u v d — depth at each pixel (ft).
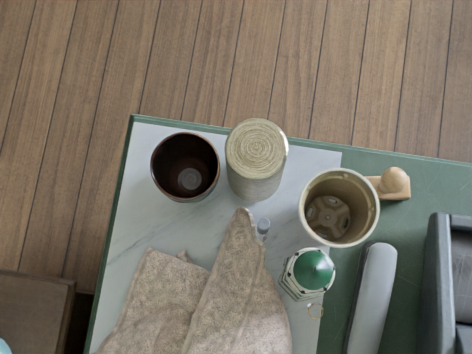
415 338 2.676
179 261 2.658
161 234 2.763
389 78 5.524
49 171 5.380
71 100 5.501
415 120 5.450
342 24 5.624
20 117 5.474
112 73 5.547
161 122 2.865
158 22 5.637
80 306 3.140
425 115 5.458
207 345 2.515
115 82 5.531
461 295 2.529
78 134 5.442
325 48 5.581
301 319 2.690
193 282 2.644
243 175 2.329
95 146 5.421
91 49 5.591
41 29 5.630
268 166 2.330
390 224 2.770
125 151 2.852
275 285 2.672
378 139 5.419
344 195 2.728
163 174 2.674
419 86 5.509
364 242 2.755
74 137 5.437
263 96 5.499
